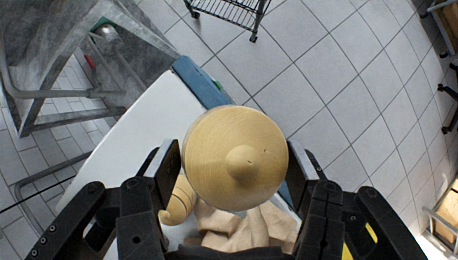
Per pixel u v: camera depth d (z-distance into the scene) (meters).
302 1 0.922
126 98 0.872
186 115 0.293
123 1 0.804
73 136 0.683
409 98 0.948
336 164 1.036
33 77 0.314
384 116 0.978
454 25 0.605
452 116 0.919
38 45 0.302
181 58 0.282
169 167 0.095
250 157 0.083
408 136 0.980
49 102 0.640
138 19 0.816
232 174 0.083
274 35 0.961
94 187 0.065
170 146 0.100
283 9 0.936
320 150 1.030
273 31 0.958
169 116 0.294
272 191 0.096
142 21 0.816
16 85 0.321
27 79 0.316
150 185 0.078
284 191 0.301
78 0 0.285
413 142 0.983
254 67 0.991
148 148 0.304
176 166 0.108
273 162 0.094
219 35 0.977
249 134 0.093
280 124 1.024
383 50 0.921
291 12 0.935
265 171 0.093
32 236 0.282
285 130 1.026
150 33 0.499
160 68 0.844
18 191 0.289
